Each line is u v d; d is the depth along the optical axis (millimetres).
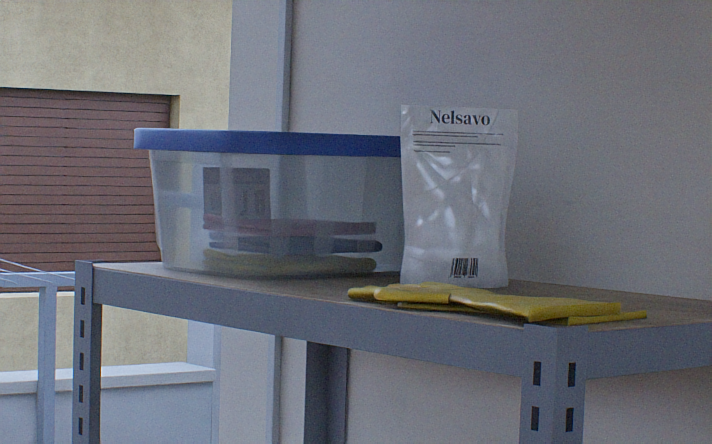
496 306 1472
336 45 2216
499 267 1812
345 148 1859
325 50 2233
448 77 2054
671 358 1488
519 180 1960
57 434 5176
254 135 1792
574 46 1898
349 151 1863
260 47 2340
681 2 1780
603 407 1855
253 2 2354
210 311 1764
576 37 1895
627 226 1834
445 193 1782
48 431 5085
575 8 1897
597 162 1869
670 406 1782
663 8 1799
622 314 1503
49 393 5084
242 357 2361
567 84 1905
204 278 1824
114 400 5304
